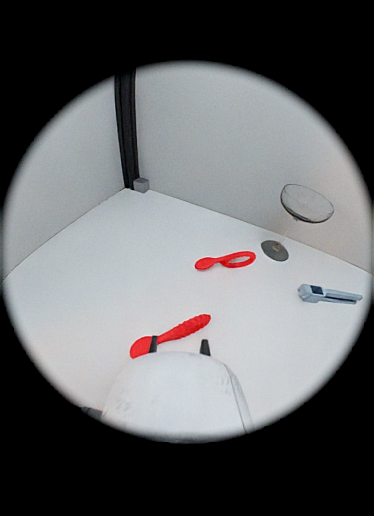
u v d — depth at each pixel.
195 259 0.381
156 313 0.288
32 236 0.329
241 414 0.062
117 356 0.235
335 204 0.365
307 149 0.322
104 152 0.427
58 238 0.377
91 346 0.238
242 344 0.267
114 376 0.216
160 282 0.331
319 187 0.360
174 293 0.318
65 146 0.320
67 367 0.212
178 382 0.069
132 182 0.534
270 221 0.472
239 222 0.499
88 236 0.393
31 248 0.335
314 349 0.267
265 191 0.424
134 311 0.286
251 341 0.272
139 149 0.489
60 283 0.301
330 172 0.328
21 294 0.272
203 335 0.272
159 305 0.299
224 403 0.064
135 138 0.460
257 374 0.237
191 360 0.083
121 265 0.348
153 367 0.078
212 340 0.268
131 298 0.301
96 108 0.341
